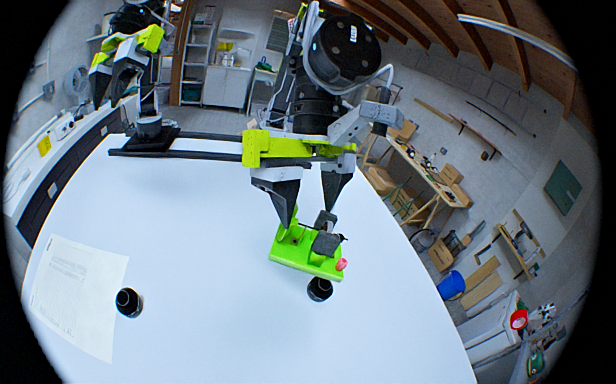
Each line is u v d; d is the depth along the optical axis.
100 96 0.139
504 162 1.228
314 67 0.148
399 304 0.363
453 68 1.688
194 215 0.379
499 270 1.148
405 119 2.585
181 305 0.236
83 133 0.424
